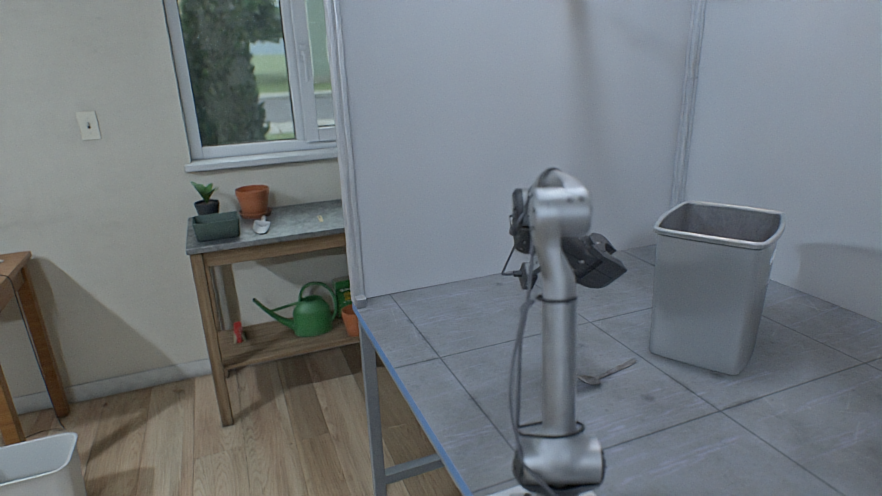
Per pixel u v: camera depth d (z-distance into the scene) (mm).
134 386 2674
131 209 2451
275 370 2807
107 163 2365
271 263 2750
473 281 1711
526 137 1657
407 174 1554
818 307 1477
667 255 1188
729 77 1681
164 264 2569
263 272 2749
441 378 1216
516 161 1669
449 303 1570
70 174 2327
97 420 2466
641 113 1784
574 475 775
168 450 2264
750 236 1309
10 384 2483
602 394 1143
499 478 931
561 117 1681
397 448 2232
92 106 2284
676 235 1154
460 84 1532
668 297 1216
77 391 2585
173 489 2060
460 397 1148
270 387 2666
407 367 1262
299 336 2586
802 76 1476
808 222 1523
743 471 928
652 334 1270
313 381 2703
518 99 1610
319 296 2611
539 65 1603
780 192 1585
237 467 2158
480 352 1314
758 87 1598
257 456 2214
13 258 2223
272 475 2112
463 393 1161
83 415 2504
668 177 1905
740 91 1654
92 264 2459
